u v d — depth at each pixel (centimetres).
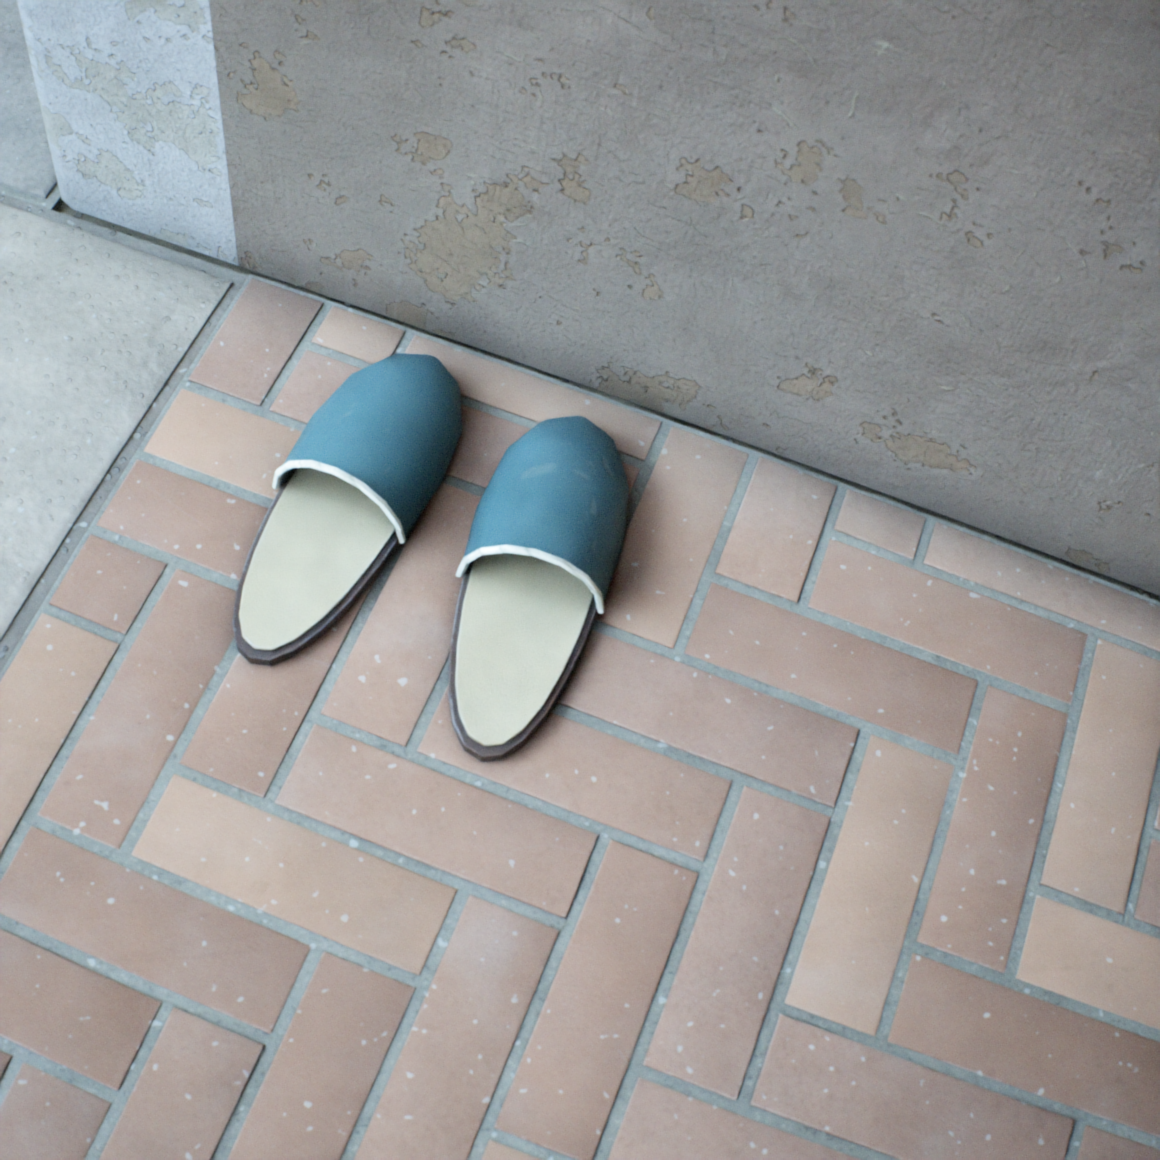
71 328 104.7
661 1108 82.7
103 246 108.4
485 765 91.6
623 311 98.0
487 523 95.2
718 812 91.3
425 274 101.9
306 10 86.5
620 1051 84.0
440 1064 82.9
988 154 77.7
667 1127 82.2
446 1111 81.7
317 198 99.6
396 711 92.9
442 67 86.6
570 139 87.7
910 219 83.3
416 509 97.9
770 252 89.2
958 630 98.6
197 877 86.9
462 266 100.0
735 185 86.0
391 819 89.5
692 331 97.2
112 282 106.9
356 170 96.1
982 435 95.1
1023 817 92.6
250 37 89.8
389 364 101.1
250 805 89.4
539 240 95.4
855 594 99.3
